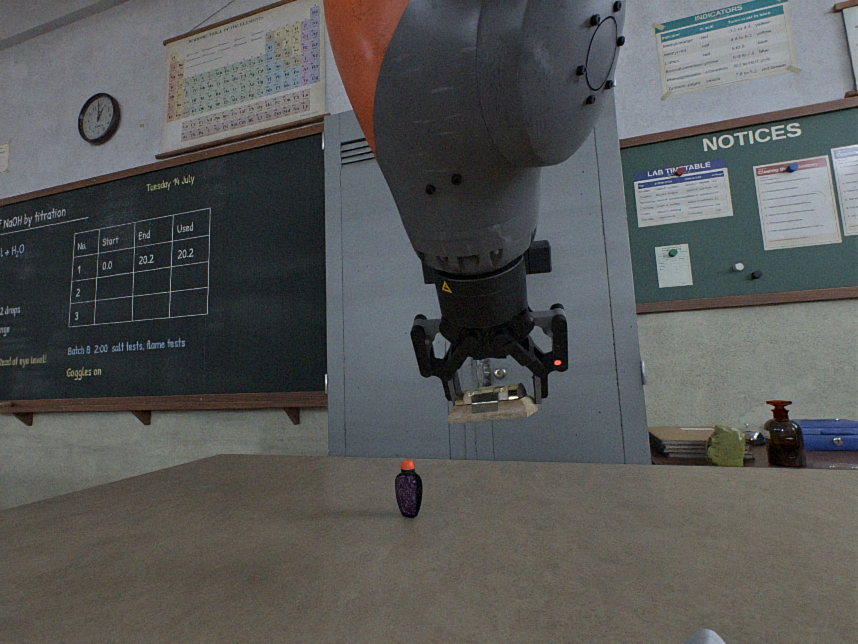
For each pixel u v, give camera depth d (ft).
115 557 1.600
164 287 6.889
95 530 1.908
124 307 7.104
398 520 1.871
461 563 1.430
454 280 0.996
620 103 5.110
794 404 4.307
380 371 4.016
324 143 4.463
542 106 0.621
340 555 1.534
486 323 1.048
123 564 1.535
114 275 7.248
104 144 7.714
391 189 0.905
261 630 1.098
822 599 1.130
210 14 7.261
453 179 0.766
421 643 1.018
